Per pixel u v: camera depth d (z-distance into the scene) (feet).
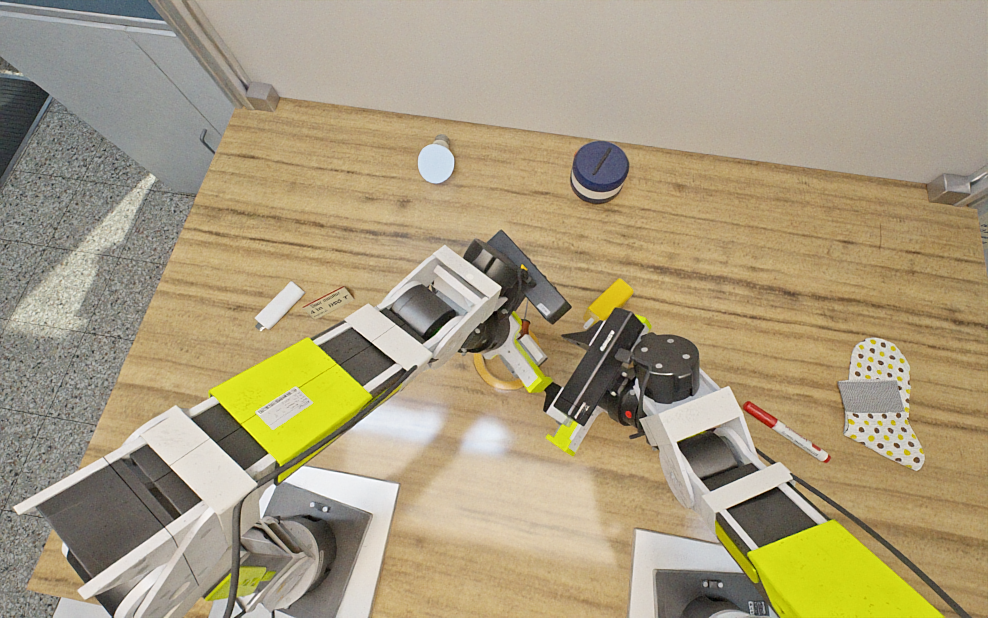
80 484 0.778
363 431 2.274
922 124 2.271
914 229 2.565
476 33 2.220
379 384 1.130
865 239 2.551
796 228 2.578
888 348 2.339
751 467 1.298
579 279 2.504
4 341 5.475
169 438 0.863
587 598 2.036
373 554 2.063
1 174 6.187
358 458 2.235
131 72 3.740
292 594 1.780
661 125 2.582
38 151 6.311
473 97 2.630
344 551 2.024
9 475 5.003
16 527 4.840
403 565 2.088
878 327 2.395
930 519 2.112
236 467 0.857
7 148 6.317
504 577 2.067
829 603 0.929
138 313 5.557
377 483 2.155
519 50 2.270
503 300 1.551
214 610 2.005
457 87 2.578
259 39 2.495
